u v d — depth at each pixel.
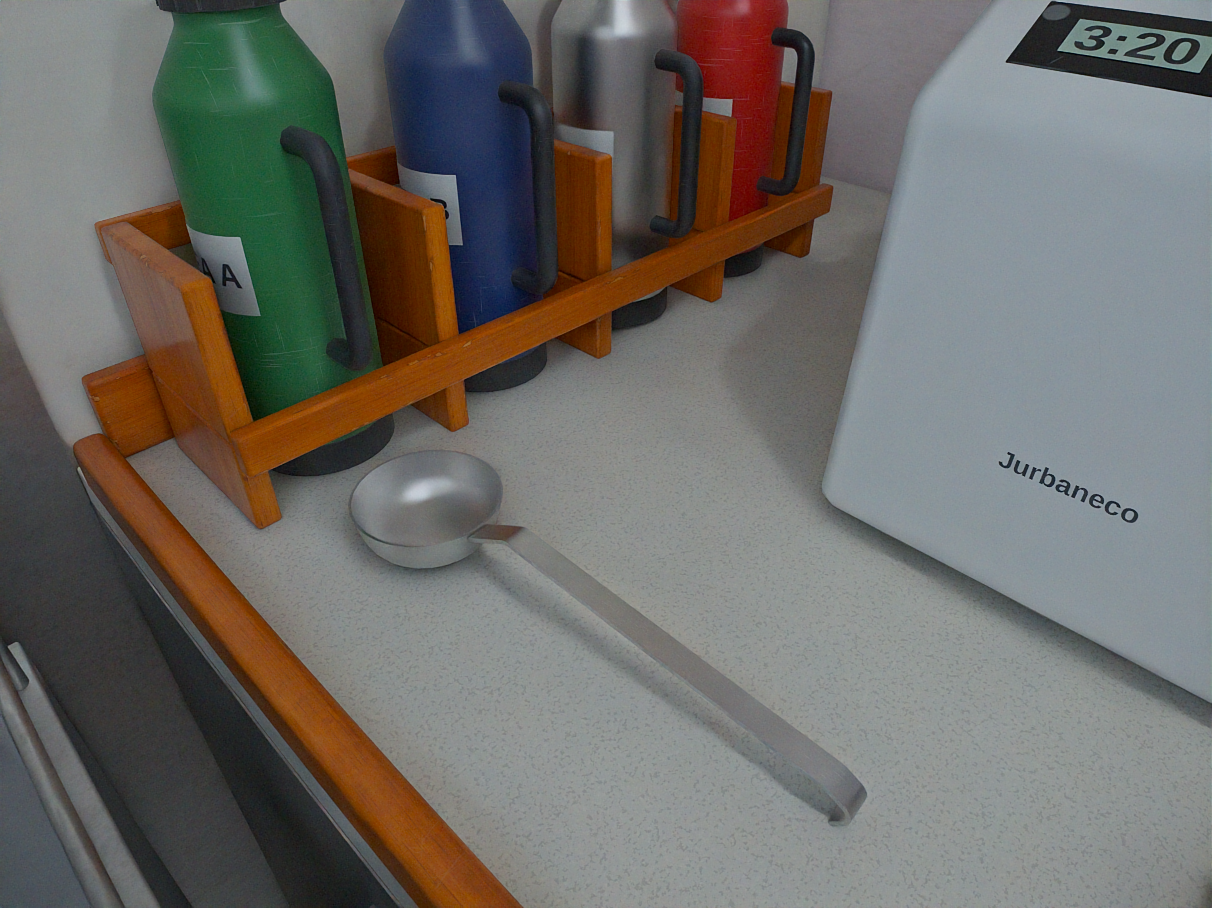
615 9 0.542
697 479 0.513
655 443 0.544
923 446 0.407
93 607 0.574
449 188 0.506
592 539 0.468
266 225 0.420
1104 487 0.350
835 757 0.353
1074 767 0.346
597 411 0.576
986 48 0.350
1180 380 0.315
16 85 0.423
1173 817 0.326
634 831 0.326
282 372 0.470
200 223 0.424
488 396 0.593
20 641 0.544
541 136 0.474
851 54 0.919
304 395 0.481
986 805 0.333
